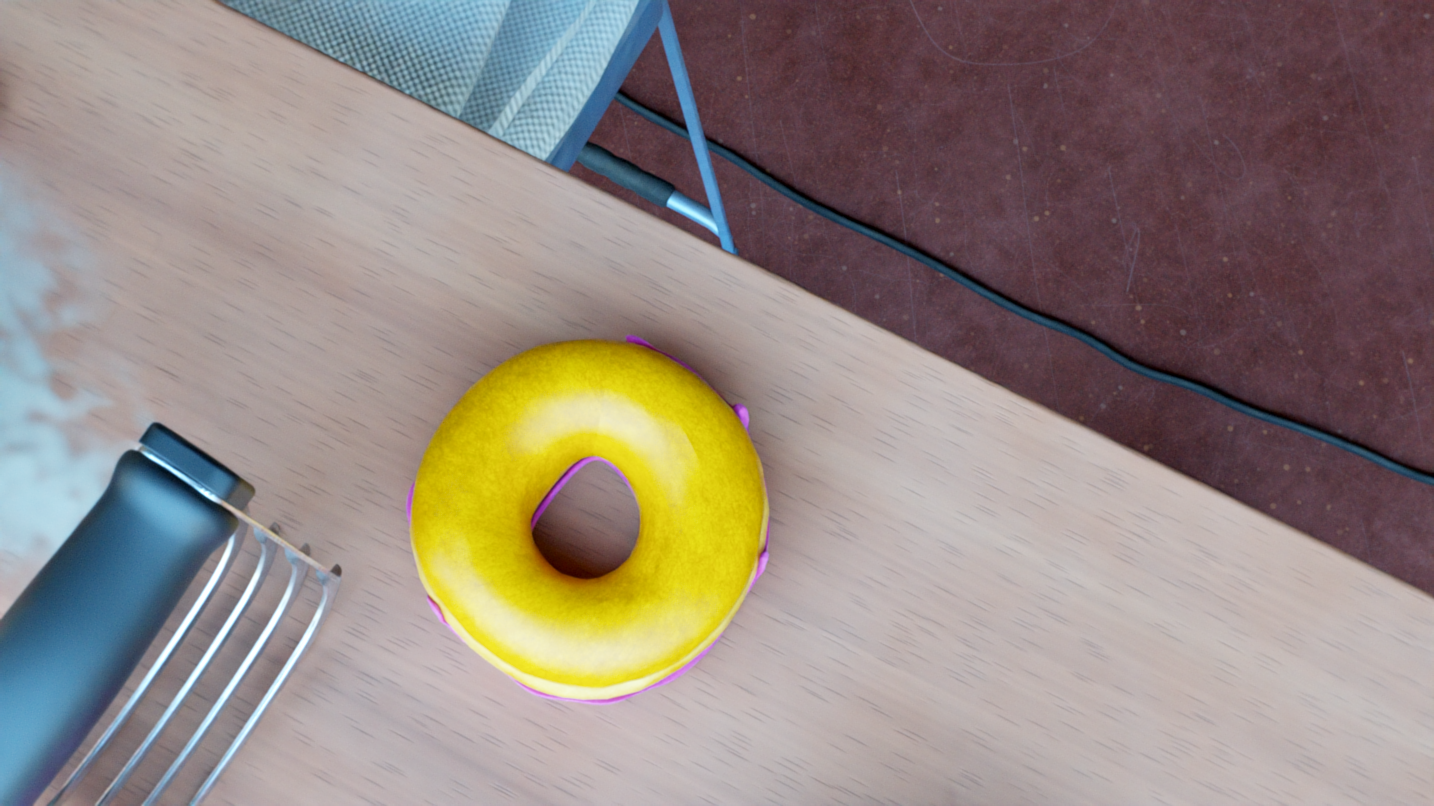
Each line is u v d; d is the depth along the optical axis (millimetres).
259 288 693
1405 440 1798
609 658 631
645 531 647
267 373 687
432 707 662
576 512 678
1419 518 1782
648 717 663
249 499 556
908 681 667
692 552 636
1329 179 1852
